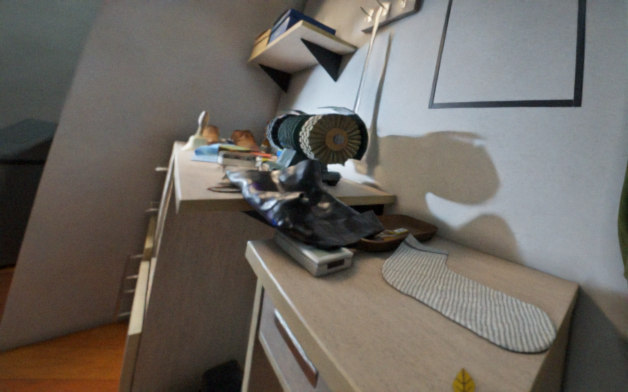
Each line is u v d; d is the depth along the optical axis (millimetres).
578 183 391
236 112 1206
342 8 1073
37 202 710
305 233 305
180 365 504
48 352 684
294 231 304
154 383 467
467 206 499
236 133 1077
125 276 634
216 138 938
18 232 1013
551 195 412
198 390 528
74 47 1768
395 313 235
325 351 172
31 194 1044
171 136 997
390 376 160
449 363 181
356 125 543
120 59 855
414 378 162
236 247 604
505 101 492
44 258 721
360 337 193
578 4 441
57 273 743
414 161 606
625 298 323
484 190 484
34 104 1625
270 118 1349
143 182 926
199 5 1044
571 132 412
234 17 1164
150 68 928
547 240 401
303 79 1186
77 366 667
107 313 839
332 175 582
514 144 467
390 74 734
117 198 865
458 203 512
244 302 617
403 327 216
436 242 477
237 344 600
